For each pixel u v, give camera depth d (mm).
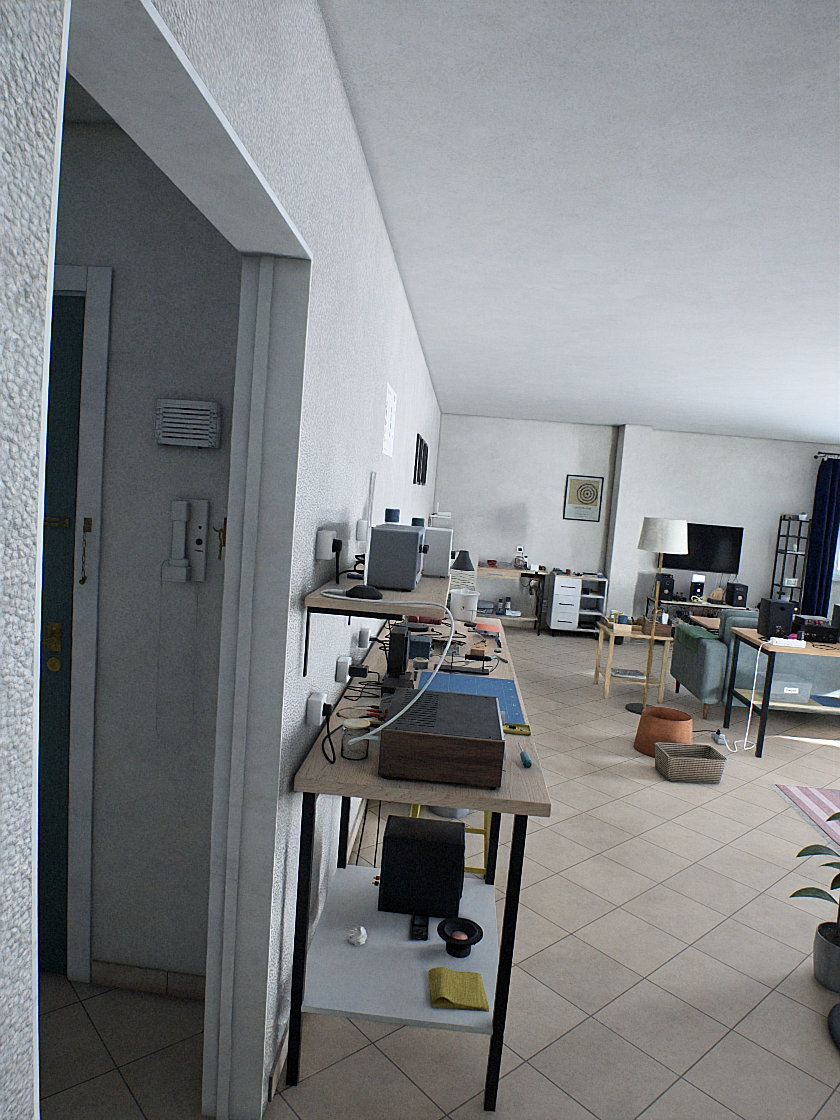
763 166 1887
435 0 1344
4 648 585
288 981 1958
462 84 1631
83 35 763
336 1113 1781
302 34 1289
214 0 880
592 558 8774
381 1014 1822
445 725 1842
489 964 2058
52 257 602
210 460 2001
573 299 3350
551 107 1698
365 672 2351
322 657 2079
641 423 8111
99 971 2161
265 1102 1770
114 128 1936
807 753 4892
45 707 2104
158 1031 2002
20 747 618
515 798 1729
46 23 555
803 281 2785
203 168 1099
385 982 1947
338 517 2148
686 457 8586
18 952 634
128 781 2106
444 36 1455
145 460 2015
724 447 8543
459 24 1412
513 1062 1997
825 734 5361
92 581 2045
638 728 4762
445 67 1568
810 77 1470
